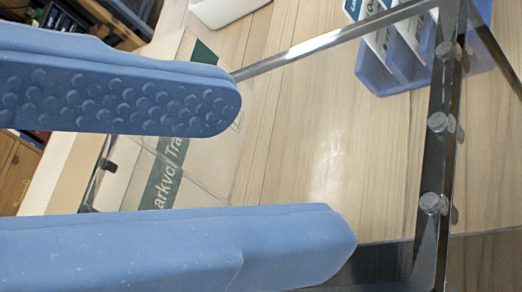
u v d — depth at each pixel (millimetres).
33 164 2243
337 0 484
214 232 104
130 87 135
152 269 91
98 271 86
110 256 89
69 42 129
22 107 124
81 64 125
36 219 88
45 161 486
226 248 103
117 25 2716
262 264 113
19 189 2180
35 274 81
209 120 155
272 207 120
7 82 118
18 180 2184
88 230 90
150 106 142
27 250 82
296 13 514
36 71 119
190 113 151
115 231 93
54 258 84
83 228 90
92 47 131
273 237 113
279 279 122
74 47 128
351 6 356
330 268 131
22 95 122
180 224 102
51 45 124
